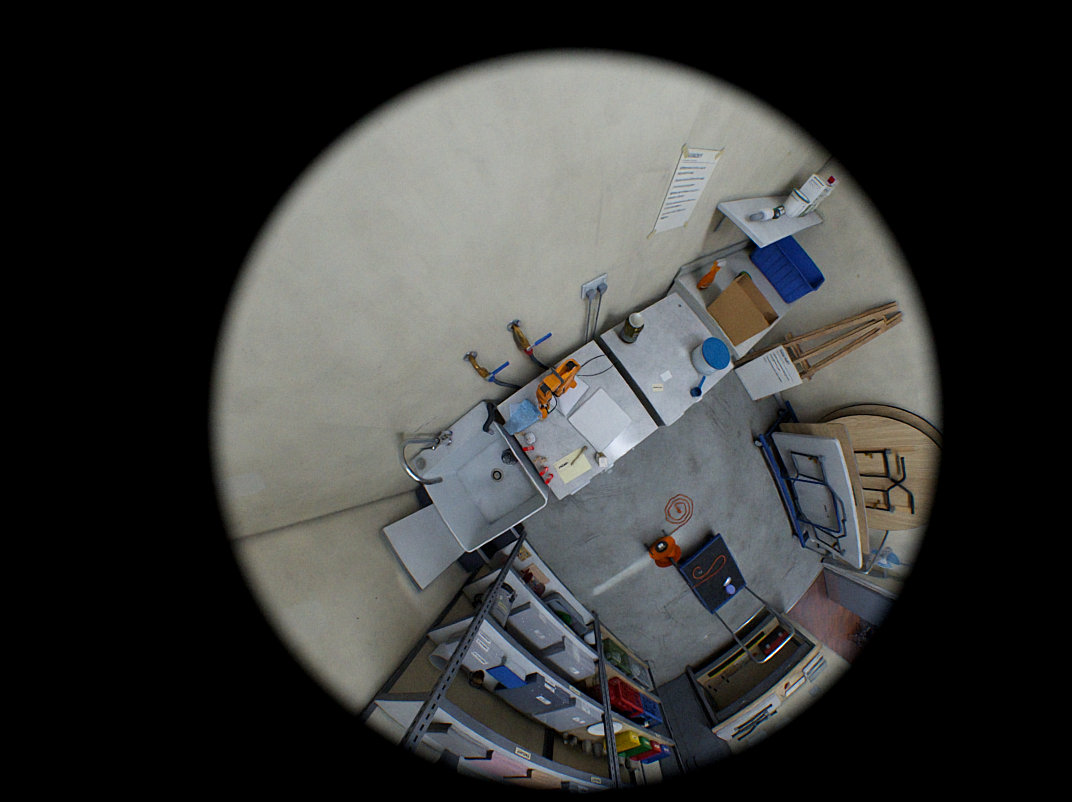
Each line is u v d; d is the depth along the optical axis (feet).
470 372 2.214
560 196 0.942
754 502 5.577
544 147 0.594
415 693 0.913
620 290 2.633
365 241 0.523
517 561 5.145
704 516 5.564
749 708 2.032
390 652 1.477
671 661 4.937
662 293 3.625
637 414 3.061
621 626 5.190
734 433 5.809
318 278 0.465
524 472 3.947
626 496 5.649
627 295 2.899
